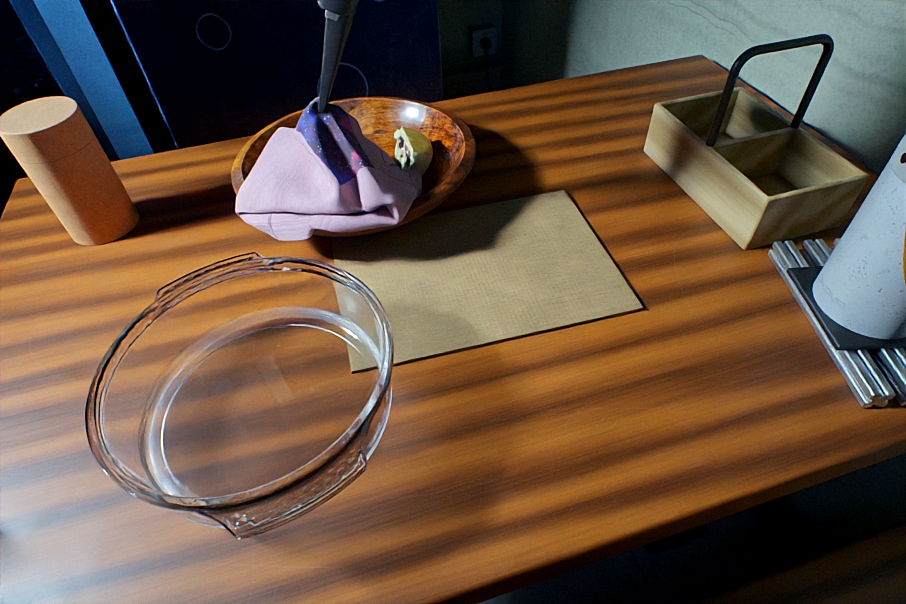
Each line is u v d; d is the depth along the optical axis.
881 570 0.657
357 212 0.570
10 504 0.445
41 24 1.493
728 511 0.443
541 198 0.688
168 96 1.112
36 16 1.475
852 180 0.584
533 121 0.824
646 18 1.135
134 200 0.725
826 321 0.509
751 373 0.504
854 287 0.479
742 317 0.550
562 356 0.526
